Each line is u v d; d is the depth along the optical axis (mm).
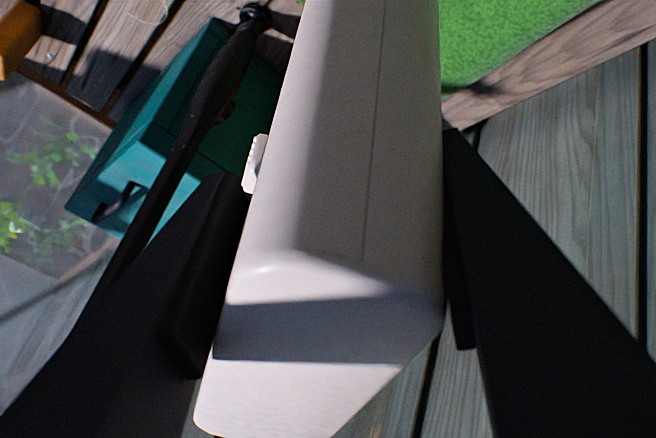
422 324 53
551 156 563
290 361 64
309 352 61
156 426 54
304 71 67
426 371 534
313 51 69
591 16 486
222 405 78
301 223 50
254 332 59
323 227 50
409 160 59
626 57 541
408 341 56
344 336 57
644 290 408
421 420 514
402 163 59
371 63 68
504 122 659
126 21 667
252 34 569
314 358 62
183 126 516
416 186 57
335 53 68
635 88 510
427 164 61
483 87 592
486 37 512
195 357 60
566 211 509
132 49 709
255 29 571
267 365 65
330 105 61
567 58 531
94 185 642
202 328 62
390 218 54
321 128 59
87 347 55
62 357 54
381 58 69
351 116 61
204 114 508
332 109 61
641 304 403
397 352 59
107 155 667
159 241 69
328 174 55
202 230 71
